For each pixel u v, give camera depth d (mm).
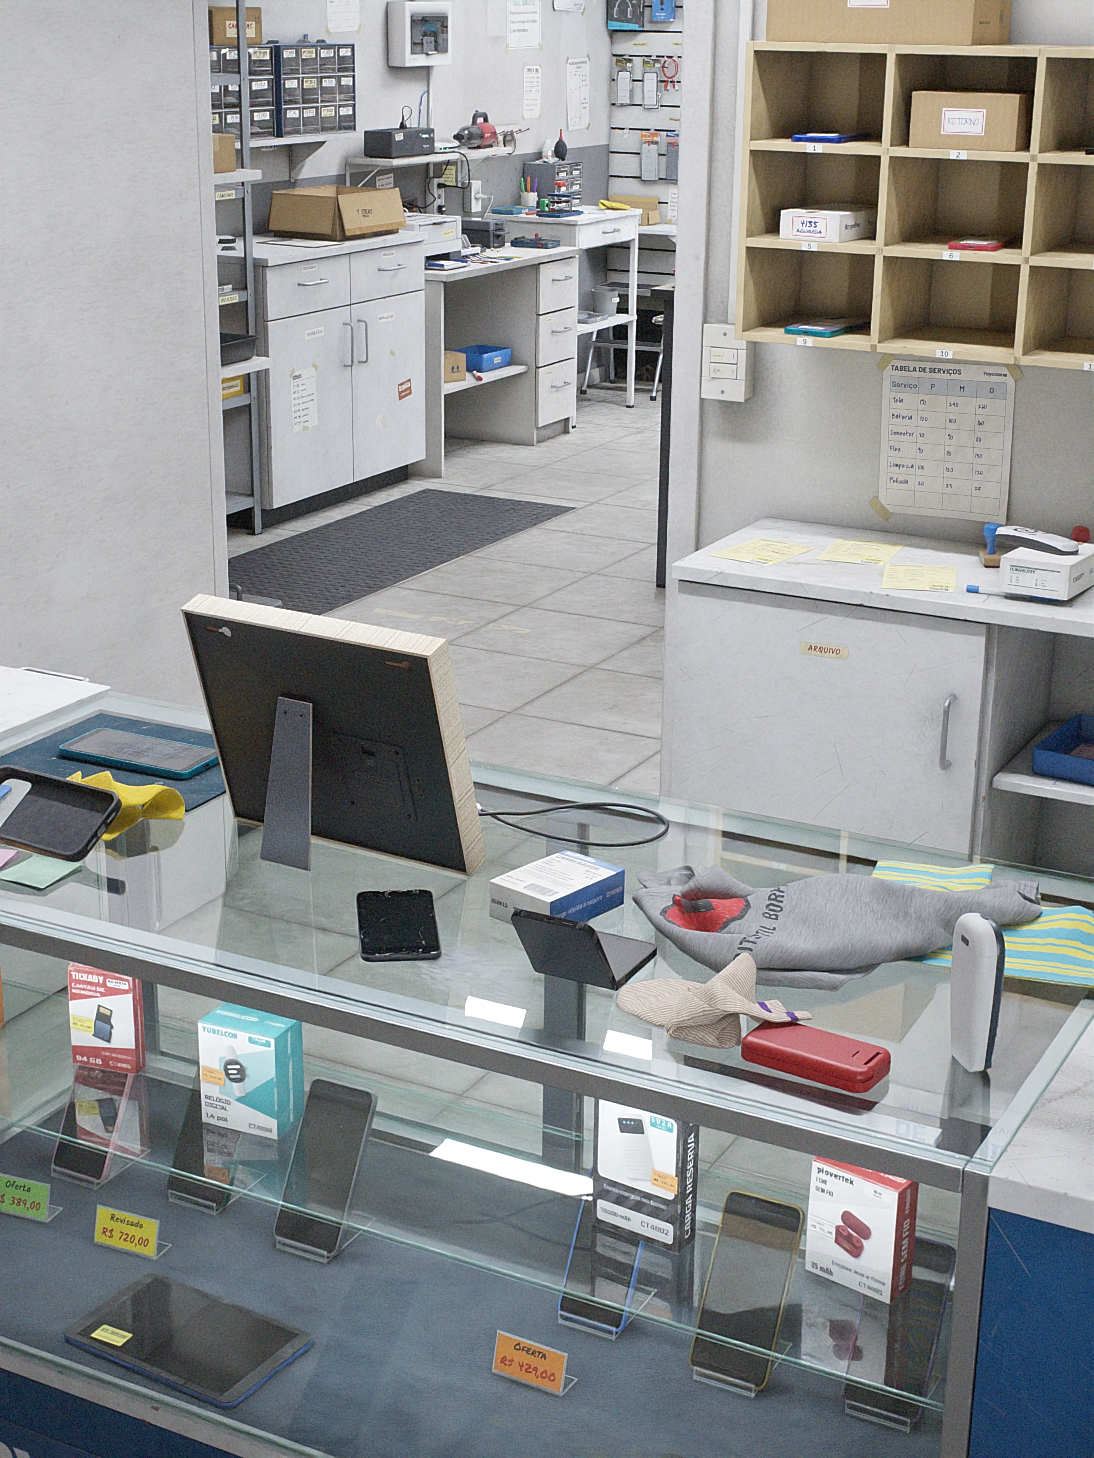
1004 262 3022
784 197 3294
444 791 1917
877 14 3028
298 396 7230
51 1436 2025
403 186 8413
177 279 3877
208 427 4090
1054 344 3157
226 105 7113
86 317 3669
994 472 3357
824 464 3487
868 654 3154
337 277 7322
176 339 3902
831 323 3264
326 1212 2183
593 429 9057
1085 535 3241
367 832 2000
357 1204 2280
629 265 10008
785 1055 1600
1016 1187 1465
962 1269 1516
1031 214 2986
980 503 3381
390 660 1864
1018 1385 1521
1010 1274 1499
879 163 3299
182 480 3984
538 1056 1644
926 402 3376
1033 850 3472
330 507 7616
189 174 3860
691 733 3328
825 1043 1612
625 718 5428
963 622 3072
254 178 4258
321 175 7913
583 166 9702
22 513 3601
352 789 1976
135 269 3766
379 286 7562
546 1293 2128
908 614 3108
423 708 1875
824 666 3192
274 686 1958
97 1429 1992
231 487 7262
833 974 1740
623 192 9920
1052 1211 1457
